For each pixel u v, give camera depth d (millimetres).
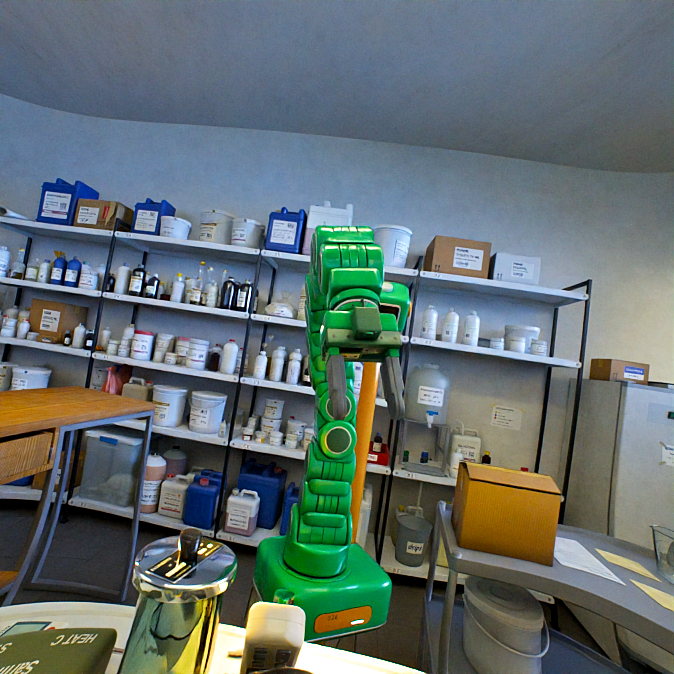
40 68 2749
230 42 2134
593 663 1331
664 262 2747
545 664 1250
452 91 2273
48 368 3027
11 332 2660
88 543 2286
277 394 2881
